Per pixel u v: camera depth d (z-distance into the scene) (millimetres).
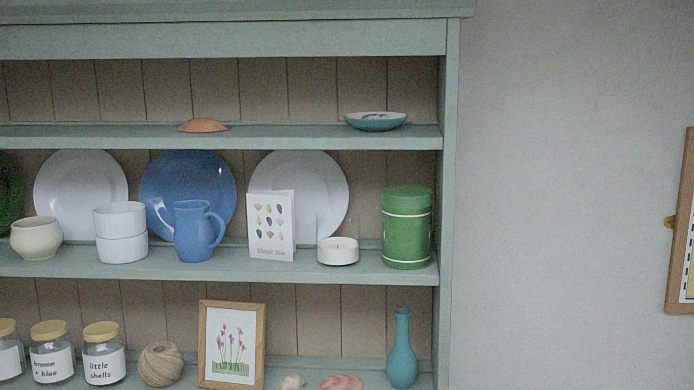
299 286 1253
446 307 1026
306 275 1043
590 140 1166
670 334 1250
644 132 1154
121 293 1293
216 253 1140
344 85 1142
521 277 1247
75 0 916
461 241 1239
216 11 921
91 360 1156
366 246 1146
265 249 1103
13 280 1308
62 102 1198
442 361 1052
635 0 1097
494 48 1139
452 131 951
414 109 1142
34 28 970
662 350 1261
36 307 1320
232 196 1181
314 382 1190
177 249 1088
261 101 1163
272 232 1090
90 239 1204
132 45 963
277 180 1187
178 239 1079
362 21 923
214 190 1198
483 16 1126
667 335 1251
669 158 1162
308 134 1011
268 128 1084
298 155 1174
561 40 1125
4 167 1225
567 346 1277
